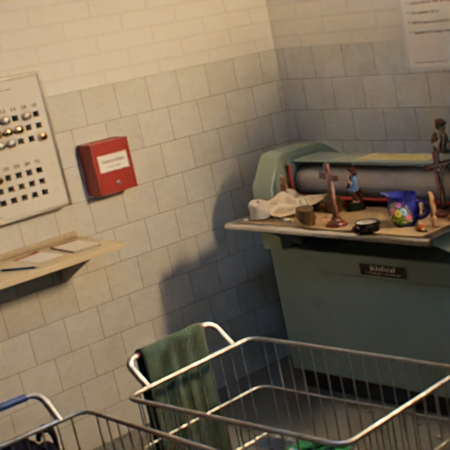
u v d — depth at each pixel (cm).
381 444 377.8
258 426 228.9
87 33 392.0
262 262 462.3
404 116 422.8
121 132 405.5
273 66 457.5
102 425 410.4
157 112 416.5
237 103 444.9
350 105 439.4
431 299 375.4
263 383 449.5
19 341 382.2
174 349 273.4
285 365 466.4
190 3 424.1
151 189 417.5
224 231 445.7
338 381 426.8
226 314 450.2
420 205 362.6
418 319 382.7
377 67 423.5
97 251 368.0
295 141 467.0
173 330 431.0
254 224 383.7
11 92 365.9
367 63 426.2
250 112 450.4
